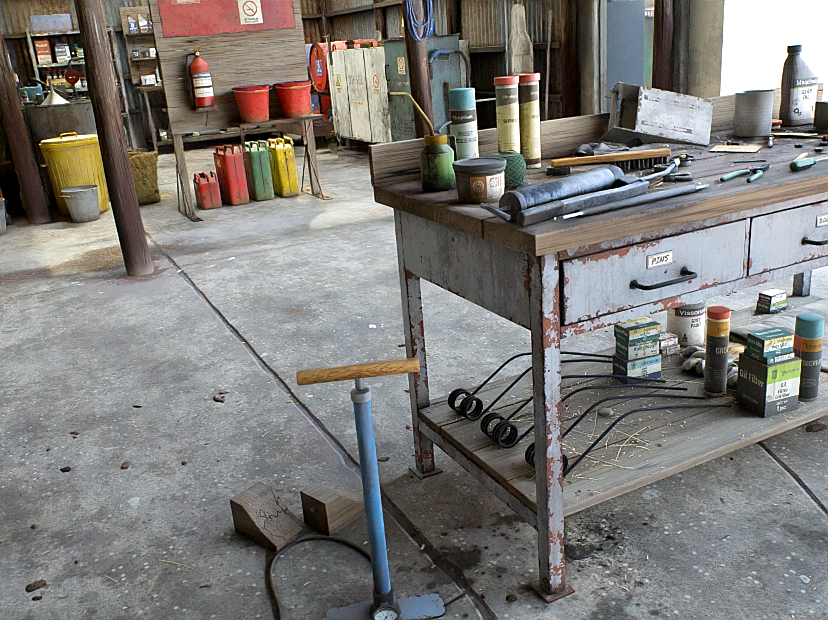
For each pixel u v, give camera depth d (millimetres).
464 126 1875
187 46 5727
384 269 4184
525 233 1376
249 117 5818
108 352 3310
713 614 1574
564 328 1485
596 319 1515
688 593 1637
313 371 1456
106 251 5129
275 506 1962
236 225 5592
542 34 7242
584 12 6768
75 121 6679
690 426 1894
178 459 2369
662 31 5785
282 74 6083
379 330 3296
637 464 1751
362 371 1459
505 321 3276
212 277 4312
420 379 2080
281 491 2148
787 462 2080
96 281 4432
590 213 1445
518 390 2164
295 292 3916
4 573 1896
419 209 1739
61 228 5994
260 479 2218
